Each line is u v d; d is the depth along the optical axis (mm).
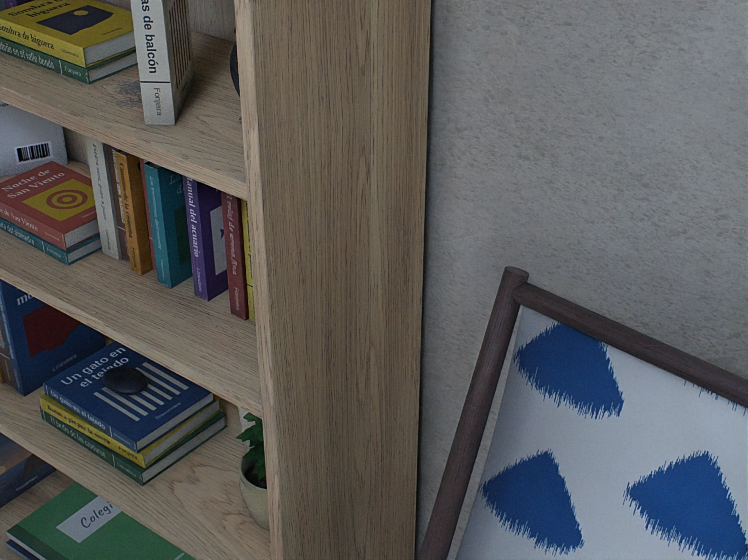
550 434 1241
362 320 1418
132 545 2069
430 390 1619
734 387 1080
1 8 1553
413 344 1549
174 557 2045
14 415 1855
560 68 1248
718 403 1102
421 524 1771
